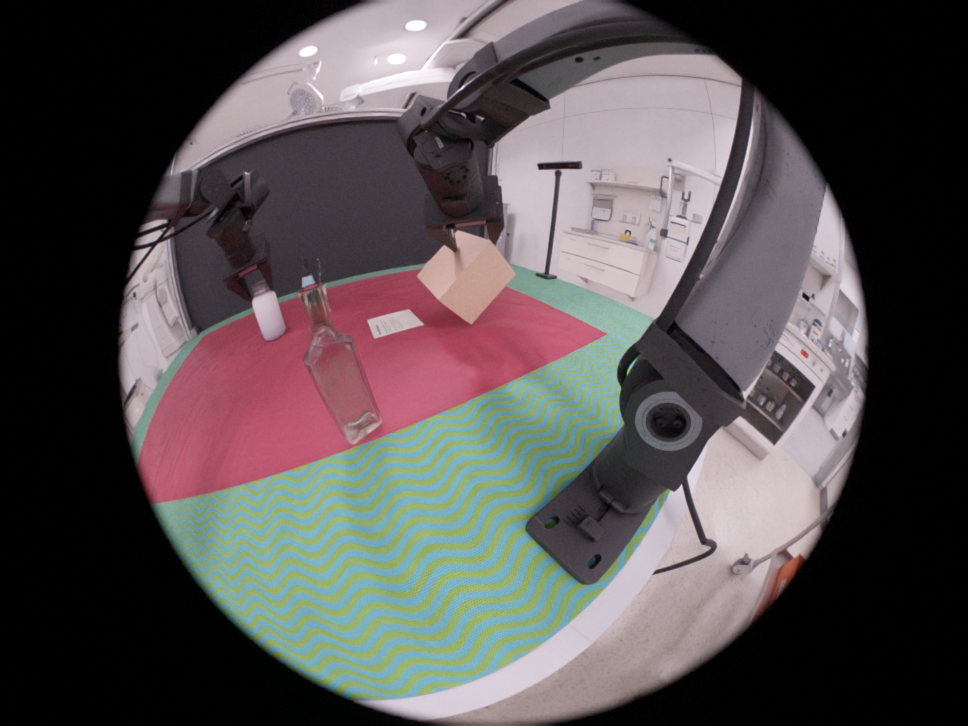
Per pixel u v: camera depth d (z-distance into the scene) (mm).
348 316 432
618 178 1529
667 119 780
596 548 110
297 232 527
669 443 87
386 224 734
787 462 505
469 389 268
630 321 502
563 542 118
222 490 79
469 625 69
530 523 132
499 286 375
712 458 815
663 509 136
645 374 101
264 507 97
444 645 52
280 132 240
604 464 154
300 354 300
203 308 334
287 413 196
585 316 496
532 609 80
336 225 614
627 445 107
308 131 321
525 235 2918
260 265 227
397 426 212
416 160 153
